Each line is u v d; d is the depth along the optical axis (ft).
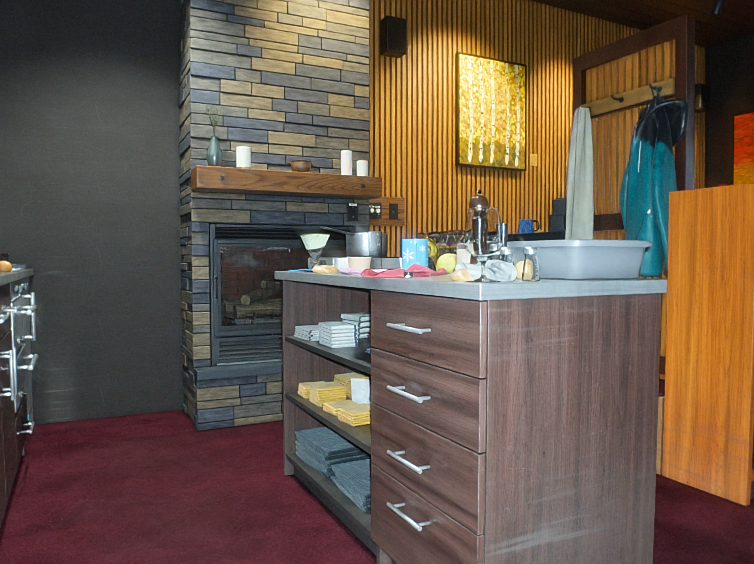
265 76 11.341
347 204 12.226
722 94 18.848
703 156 19.343
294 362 8.552
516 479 4.398
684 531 6.691
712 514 7.125
